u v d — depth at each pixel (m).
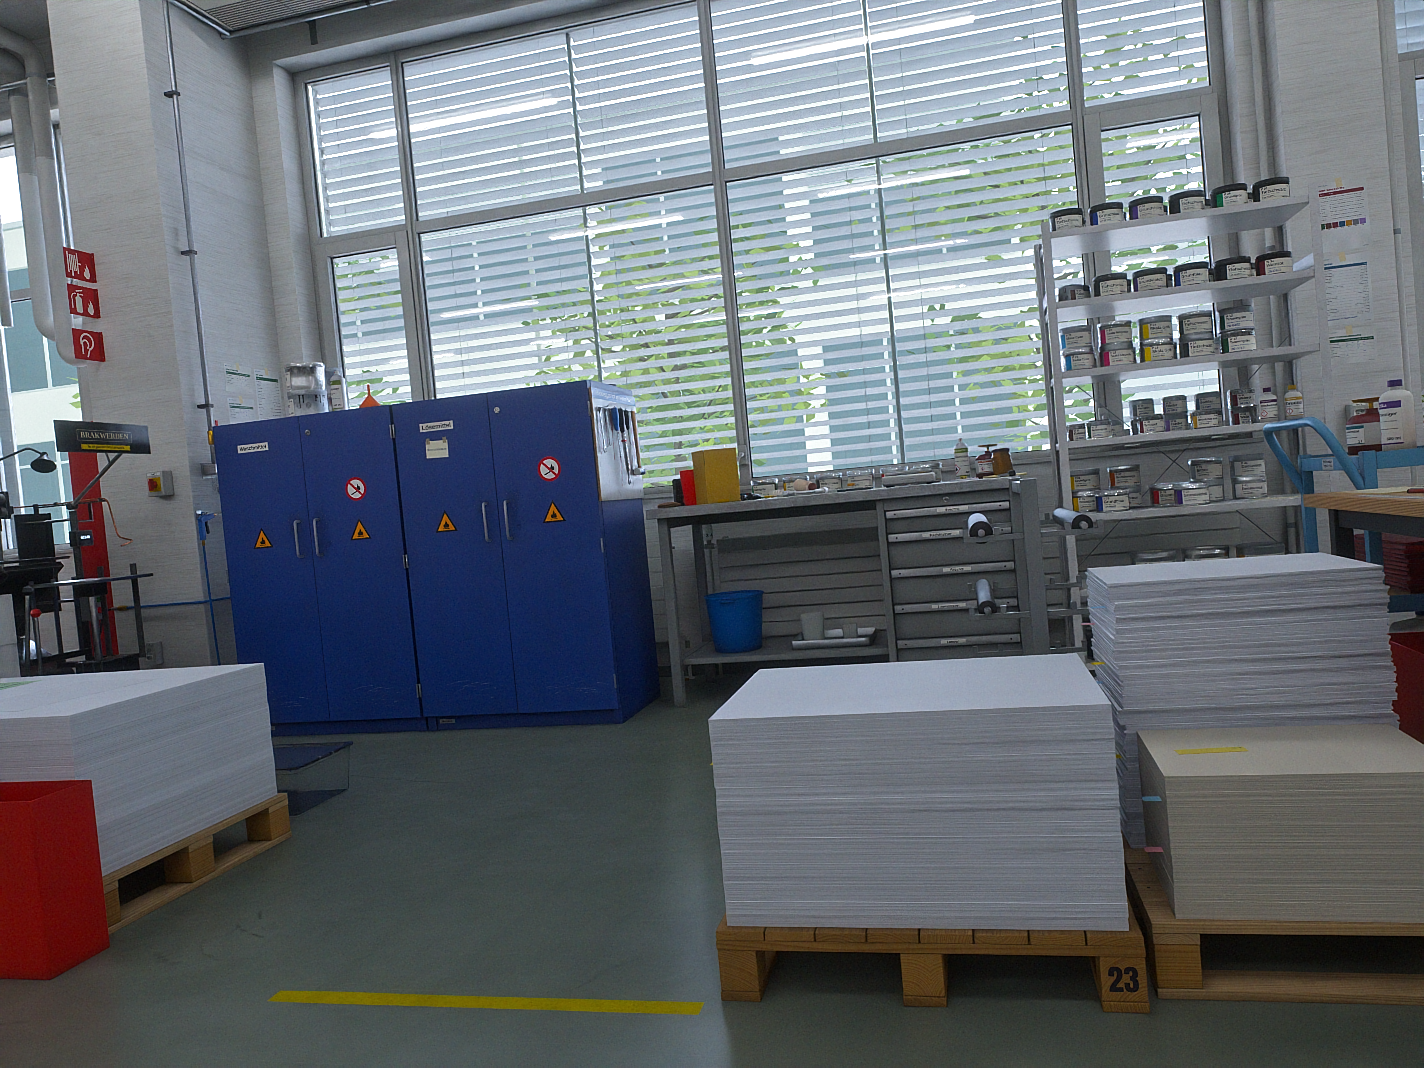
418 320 5.772
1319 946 1.861
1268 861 1.695
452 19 5.465
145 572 5.154
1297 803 1.679
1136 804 2.069
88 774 2.461
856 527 5.099
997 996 1.789
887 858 1.797
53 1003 2.110
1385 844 1.649
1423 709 2.148
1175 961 1.722
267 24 5.474
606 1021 1.827
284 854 2.960
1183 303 4.212
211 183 5.385
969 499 4.188
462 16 5.451
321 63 5.815
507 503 4.345
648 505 5.349
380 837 3.039
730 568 5.154
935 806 1.772
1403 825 1.641
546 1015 1.869
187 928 2.456
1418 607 2.504
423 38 5.629
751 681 2.201
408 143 5.770
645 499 5.351
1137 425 4.106
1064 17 4.913
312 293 5.918
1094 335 4.943
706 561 5.290
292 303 5.782
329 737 4.597
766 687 2.117
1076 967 1.866
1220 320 3.983
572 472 4.269
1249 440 4.645
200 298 5.235
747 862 1.857
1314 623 1.975
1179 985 1.723
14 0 5.648
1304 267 3.969
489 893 2.503
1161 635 2.036
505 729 4.420
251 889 2.689
